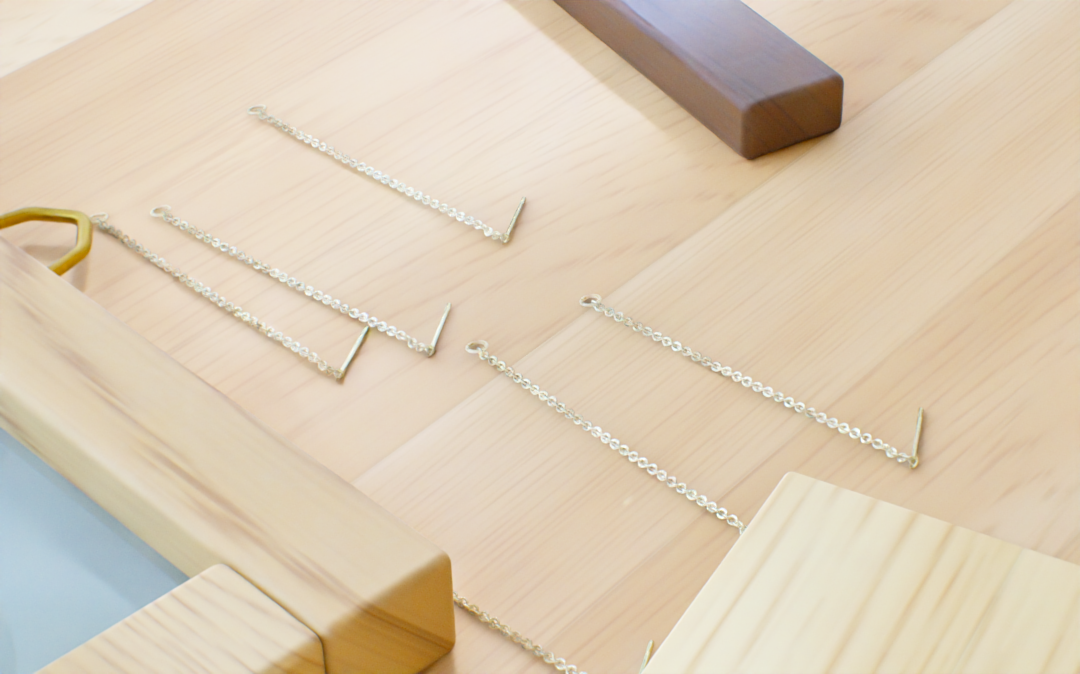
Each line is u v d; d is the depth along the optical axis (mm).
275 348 372
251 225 400
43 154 419
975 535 308
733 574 302
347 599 299
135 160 418
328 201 406
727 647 292
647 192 408
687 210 403
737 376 364
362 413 359
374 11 461
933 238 396
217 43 451
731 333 375
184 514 313
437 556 306
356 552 306
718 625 295
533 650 316
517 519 338
